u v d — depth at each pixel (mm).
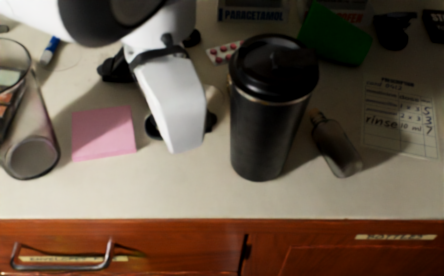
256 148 443
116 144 519
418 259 610
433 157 545
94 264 524
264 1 685
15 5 264
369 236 549
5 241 534
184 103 392
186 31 392
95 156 512
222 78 618
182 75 407
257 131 418
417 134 568
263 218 479
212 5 730
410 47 687
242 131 432
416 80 638
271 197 496
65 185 491
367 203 498
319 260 604
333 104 597
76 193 485
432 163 541
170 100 389
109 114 549
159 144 535
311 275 652
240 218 478
